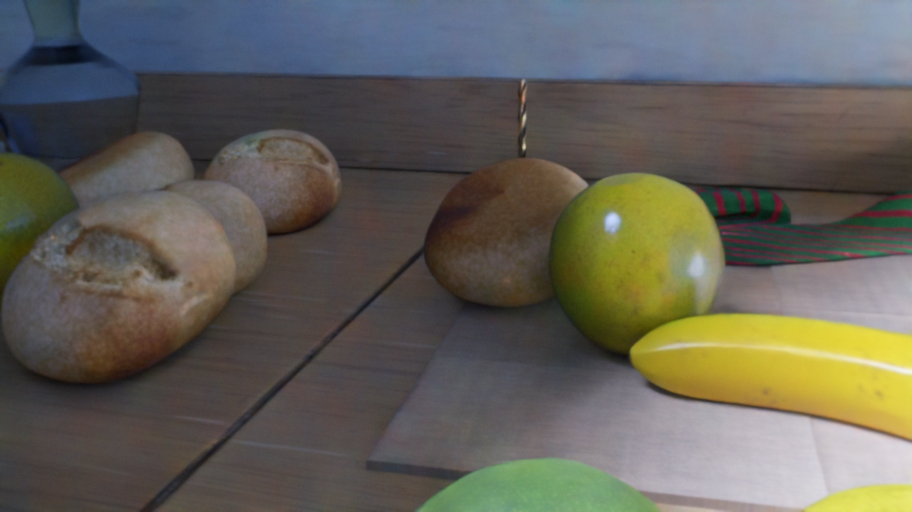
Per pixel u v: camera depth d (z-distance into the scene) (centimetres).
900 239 49.3
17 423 33.2
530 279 38.8
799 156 61.4
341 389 35.2
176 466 30.2
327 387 35.4
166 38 74.6
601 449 29.9
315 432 32.1
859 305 41.4
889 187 60.4
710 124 62.4
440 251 40.3
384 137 69.5
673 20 63.1
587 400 33.2
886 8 59.2
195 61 74.4
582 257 34.2
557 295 36.1
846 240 49.5
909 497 15.4
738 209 53.0
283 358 38.0
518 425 31.5
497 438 30.7
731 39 62.4
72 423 33.1
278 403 34.2
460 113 67.2
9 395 35.3
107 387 35.8
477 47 67.5
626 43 64.4
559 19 65.2
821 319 39.9
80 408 34.2
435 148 68.6
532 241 38.6
